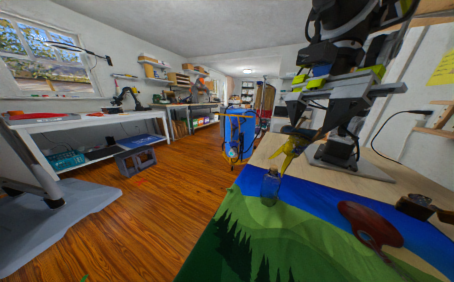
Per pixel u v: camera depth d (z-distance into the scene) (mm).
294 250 178
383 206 261
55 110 1571
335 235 200
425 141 417
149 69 2283
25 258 677
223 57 2850
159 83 2761
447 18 389
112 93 2052
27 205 877
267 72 4615
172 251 794
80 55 1726
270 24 1654
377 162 460
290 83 2431
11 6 1214
